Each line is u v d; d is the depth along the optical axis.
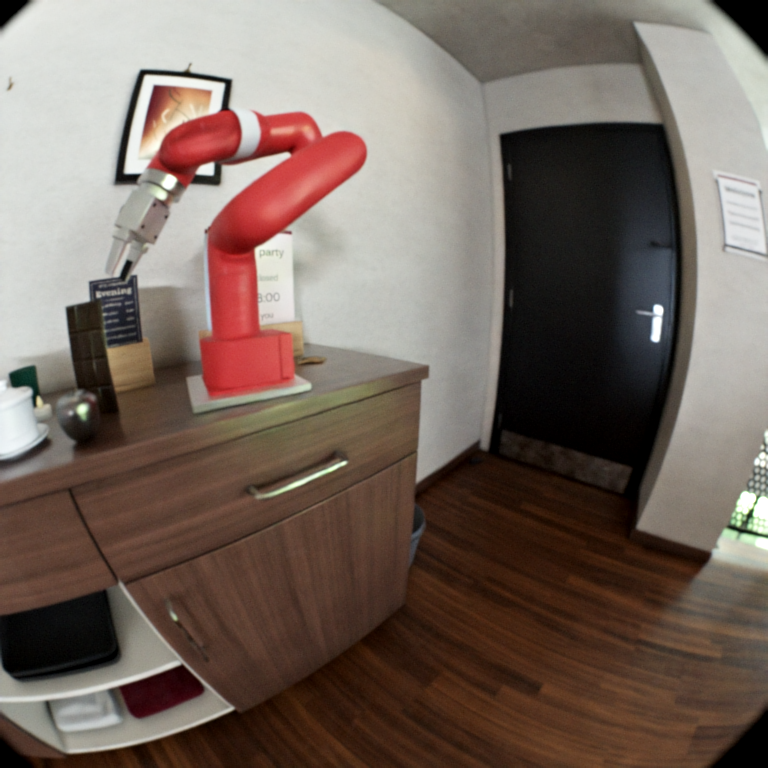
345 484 0.554
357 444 0.555
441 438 1.703
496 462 1.918
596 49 0.688
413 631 0.839
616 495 1.414
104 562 0.265
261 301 0.670
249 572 0.435
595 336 1.406
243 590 0.431
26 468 0.198
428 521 1.413
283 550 0.479
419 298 1.323
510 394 1.858
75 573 0.232
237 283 0.422
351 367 0.629
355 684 0.646
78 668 0.238
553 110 1.160
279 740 0.433
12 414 0.208
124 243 0.312
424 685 0.634
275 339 0.456
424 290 1.337
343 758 0.397
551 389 1.654
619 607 0.743
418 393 0.655
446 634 0.816
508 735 0.416
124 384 0.475
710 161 0.491
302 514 0.495
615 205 1.133
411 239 1.213
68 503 0.233
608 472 1.450
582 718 0.386
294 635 0.538
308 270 0.919
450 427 1.751
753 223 0.436
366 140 0.938
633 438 1.323
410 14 0.798
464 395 1.793
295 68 0.661
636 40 0.448
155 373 0.607
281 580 0.487
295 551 0.499
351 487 0.568
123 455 0.277
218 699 0.471
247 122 0.311
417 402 0.659
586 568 0.983
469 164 1.417
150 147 0.488
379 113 0.940
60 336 0.474
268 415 0.408
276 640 0.503
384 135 0.986
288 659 0.540
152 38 0.327
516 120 1.343
